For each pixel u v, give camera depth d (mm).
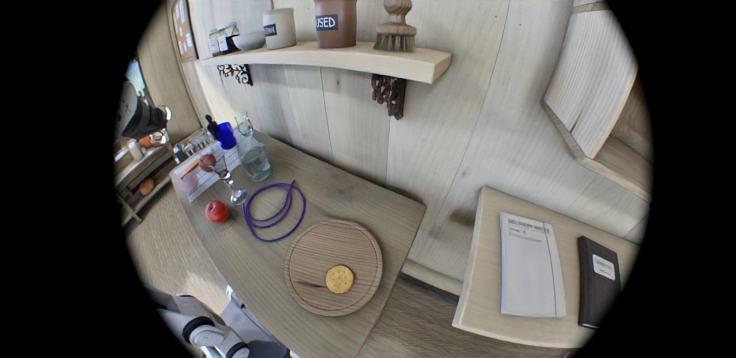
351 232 396
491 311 212
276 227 404
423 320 850
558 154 294
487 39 258
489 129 350
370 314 280
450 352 691
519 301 208
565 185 315
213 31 393
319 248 360
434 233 653
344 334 248
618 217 250
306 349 216
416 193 571
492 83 297
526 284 228
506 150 355
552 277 227
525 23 209
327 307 270
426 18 284
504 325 191
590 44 117
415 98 393
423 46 319
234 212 417
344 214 452
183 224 1092
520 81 268
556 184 327
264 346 545
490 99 316
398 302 935
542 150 311
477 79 307
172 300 254
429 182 518
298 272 314
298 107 602
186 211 384
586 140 127
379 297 306
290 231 396
